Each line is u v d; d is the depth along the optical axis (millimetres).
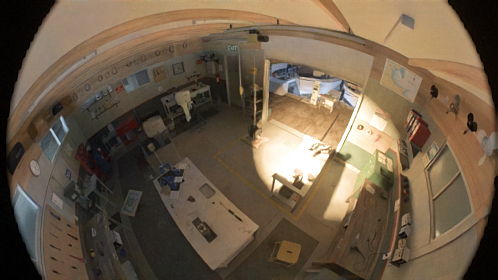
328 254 1615
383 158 2068
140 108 3891
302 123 4596
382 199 1592
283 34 2443
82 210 1193
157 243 1891
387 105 1771
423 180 828
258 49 3117
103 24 286
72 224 718
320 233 2100
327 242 1955
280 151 3636
